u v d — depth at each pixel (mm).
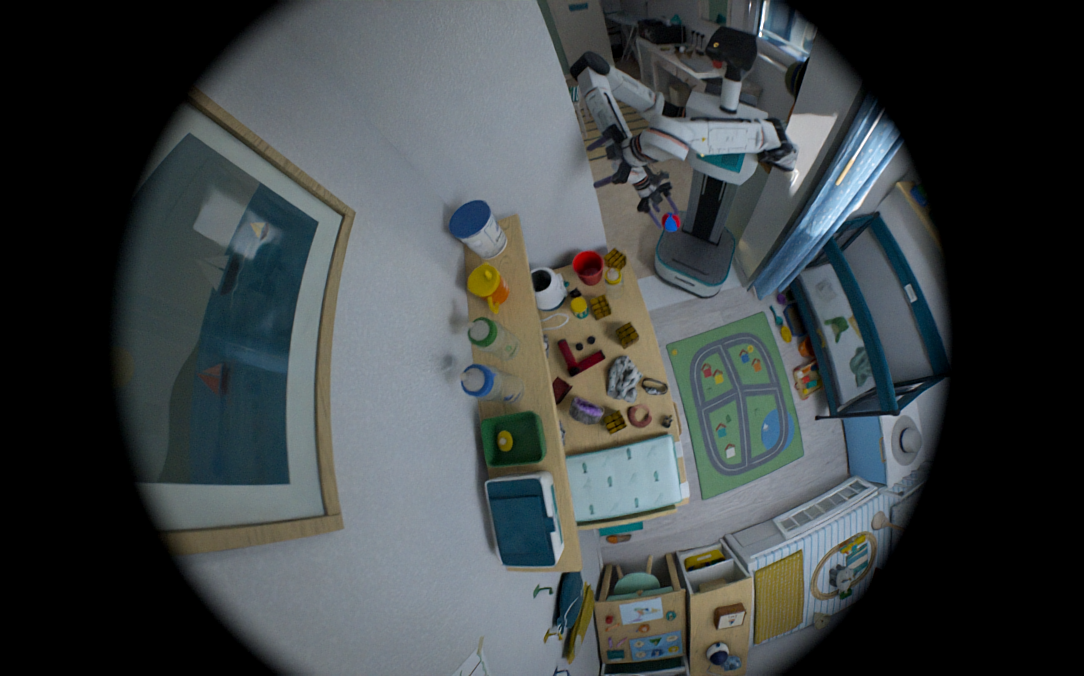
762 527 1037
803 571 642
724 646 558
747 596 651
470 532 429
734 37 331
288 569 133
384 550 252
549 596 610
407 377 419
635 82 657
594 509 754
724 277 1400
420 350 470
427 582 284
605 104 600
